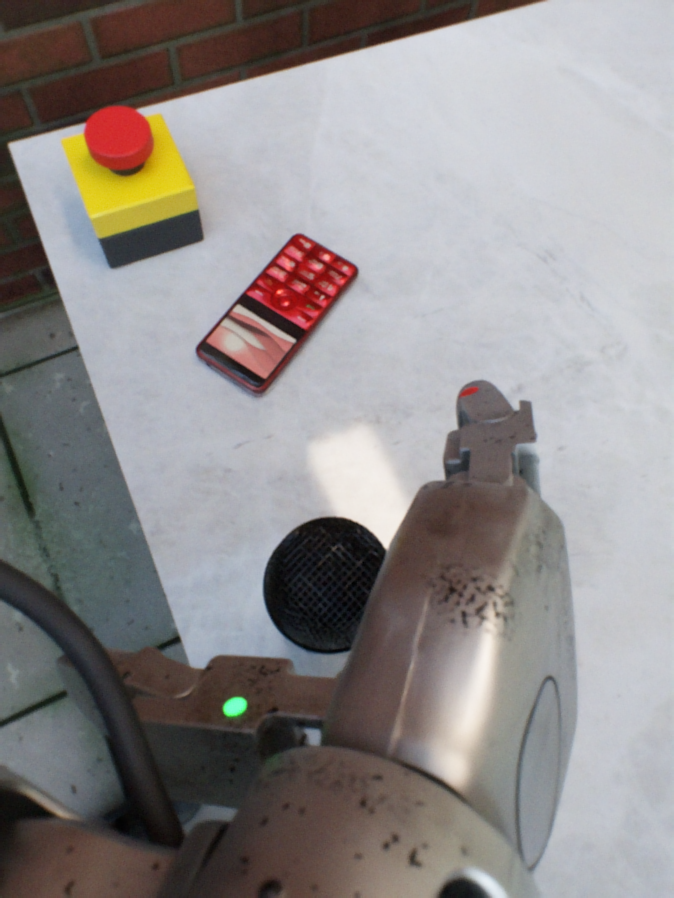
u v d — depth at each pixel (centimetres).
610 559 41.1
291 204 49.6
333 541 22.3
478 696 12.5
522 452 19.2
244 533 40.4
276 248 48.1
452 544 15.0
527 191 51.3
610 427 44.4
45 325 134.5
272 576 23.0
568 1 59.4
